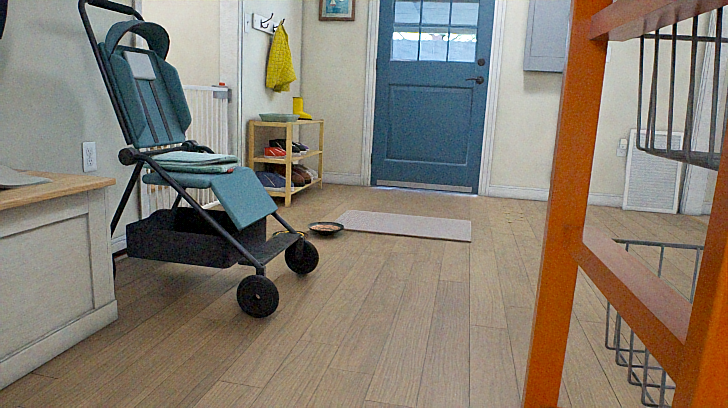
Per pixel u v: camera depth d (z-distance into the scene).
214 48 3.145
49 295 1.330
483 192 4.165
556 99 3.924
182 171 1.803
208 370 1.331
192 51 3.178
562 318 0.518
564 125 0.482
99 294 1.515
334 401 1.224
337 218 3.126
